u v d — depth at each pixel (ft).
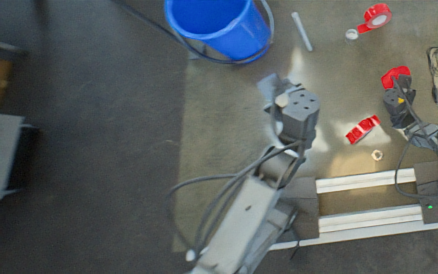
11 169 5.191
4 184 4.610
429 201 2.568
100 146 5.300
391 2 3.465
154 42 5.987
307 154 2.896
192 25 2.779
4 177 4.621
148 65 5.818
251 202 1.344
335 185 2.694
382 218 2.597
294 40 3.318
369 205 2.733
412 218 2.572
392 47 3.270
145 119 5.453
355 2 3.473
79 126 5.429
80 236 4.816
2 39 6.068
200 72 3.206
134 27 6.112
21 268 4.676
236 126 3.001
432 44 3.274
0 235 4.840
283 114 1.391
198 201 2.768
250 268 1.547
